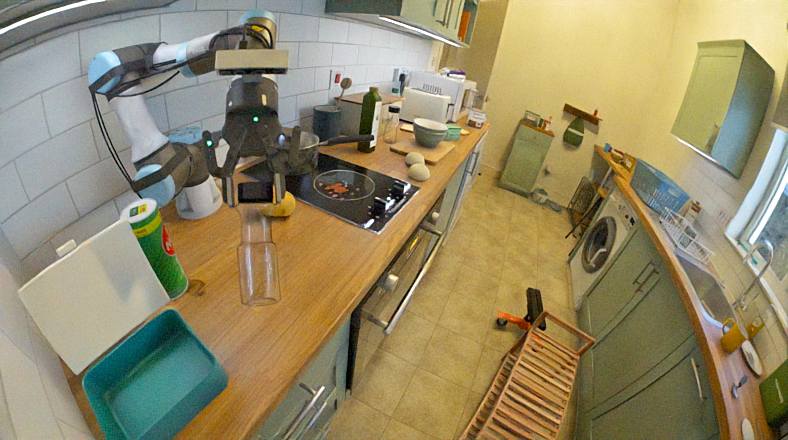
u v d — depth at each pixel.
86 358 0.202
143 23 0.335
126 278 0.269
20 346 0.119
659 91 1.825
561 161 2.914
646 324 0.860
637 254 1.137
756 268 0.576
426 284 1.774
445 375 1.281
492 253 2.139
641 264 1.070
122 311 0.261
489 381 1.270
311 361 0.402
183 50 0.288
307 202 0.696
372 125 0.950
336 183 0.793
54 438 0.087
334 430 0.989
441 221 1.494
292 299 0.462
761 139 0.528
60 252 0.183
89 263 0.221
